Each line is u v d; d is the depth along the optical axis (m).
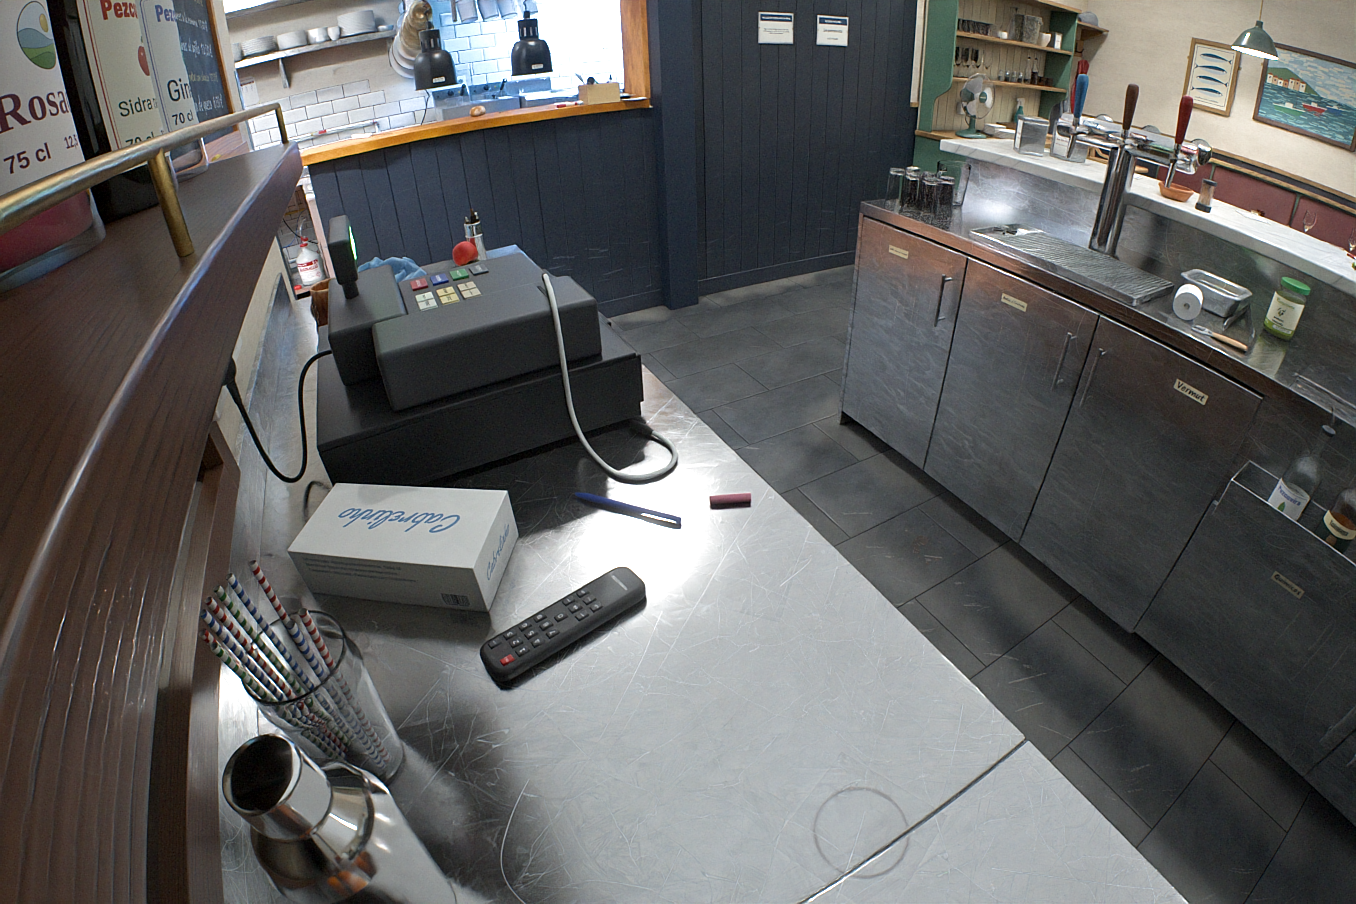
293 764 0.243
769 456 2.330
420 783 0.450
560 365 0.797
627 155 2.967
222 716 0.420
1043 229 1.763
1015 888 0.359
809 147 3.421
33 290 0.161
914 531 1.968
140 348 0.100
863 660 0.540
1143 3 3.390
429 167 2.556
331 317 0.779
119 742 0.056
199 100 0.792
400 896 0.292
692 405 2.638
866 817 0.420
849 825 0.416
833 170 3.581
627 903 0.377
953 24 3.097
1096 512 1.499
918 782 0.439
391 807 0.296
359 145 2.320
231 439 0.723
